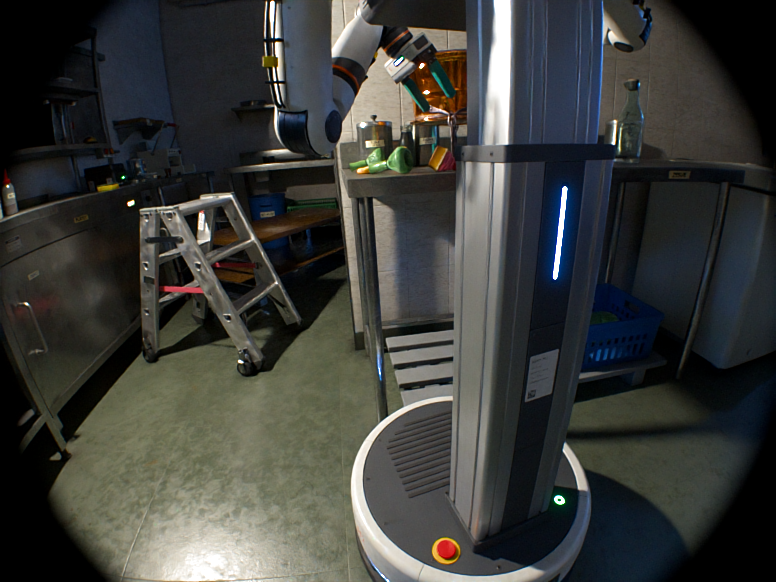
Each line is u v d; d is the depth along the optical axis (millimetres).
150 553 811
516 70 334
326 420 1298
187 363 1706
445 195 1531
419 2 431
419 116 1008
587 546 793
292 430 1257
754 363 1371
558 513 640
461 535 619
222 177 3946
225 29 3394
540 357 461
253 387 1506
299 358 1706
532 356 455
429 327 1762
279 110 517
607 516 861
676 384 1327
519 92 343
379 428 894
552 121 366
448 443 835
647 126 1546
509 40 325
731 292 1198
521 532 609
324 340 1857
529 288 414
